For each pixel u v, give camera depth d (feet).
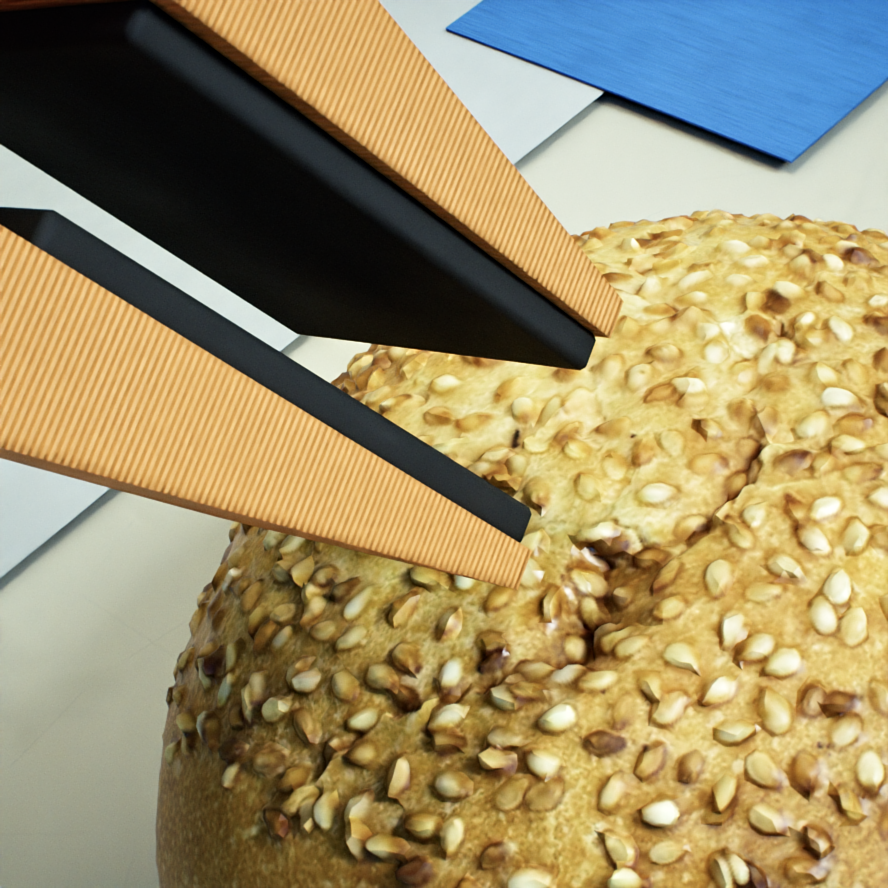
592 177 0.630
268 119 0.268
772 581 0.337
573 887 0.324
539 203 0.305
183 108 0.269
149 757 0.505
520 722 0.336
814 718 0.323
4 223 0.251
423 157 0.286
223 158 0.284
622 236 0.431
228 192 0.299
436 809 0.338
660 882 0.319
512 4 0.707
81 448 0.248
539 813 0.328
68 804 0.501
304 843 0.353
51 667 0.538
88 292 0.246
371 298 0.328
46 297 0.242
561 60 0.673
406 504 0.292
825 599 0.332
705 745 0.324
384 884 0.341
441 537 0.299
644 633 0.339
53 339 0.243
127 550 0.563
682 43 0.661
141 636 0.537
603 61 0.666
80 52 0.262
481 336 0.325
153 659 0.530
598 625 0.347
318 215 0.294
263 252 0.325
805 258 0.395
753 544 0.343
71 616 0.550
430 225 0.292
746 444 0.361
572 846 0.325
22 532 0.575
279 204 0.296
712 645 0.333
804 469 0.352
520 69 0.678
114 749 0.510
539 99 0.662
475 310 0.311
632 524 0.355
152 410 0.256
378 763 0.348
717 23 0.664
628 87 0.651
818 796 0.318
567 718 0.331
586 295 0.316
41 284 0.241
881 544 0.339
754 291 0.391
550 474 0.366
